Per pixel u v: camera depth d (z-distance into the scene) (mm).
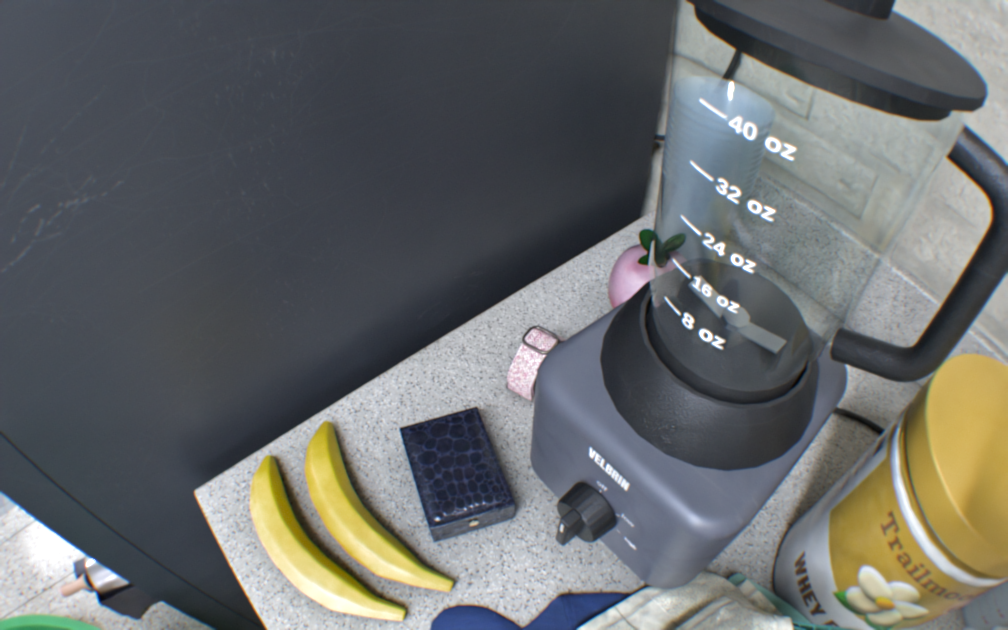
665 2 496
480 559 406
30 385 297
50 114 221
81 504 383
